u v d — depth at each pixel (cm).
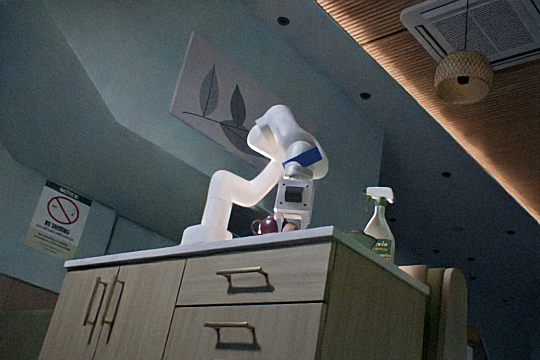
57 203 480.0
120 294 190.0
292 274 146.2
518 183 672.5
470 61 326.1
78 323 198.7
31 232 460.7
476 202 714.9
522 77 507.8
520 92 526.3
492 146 612.3
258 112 466.1
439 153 629.3
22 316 378.1
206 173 420.9
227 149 436.3
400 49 503.8
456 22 456.7
